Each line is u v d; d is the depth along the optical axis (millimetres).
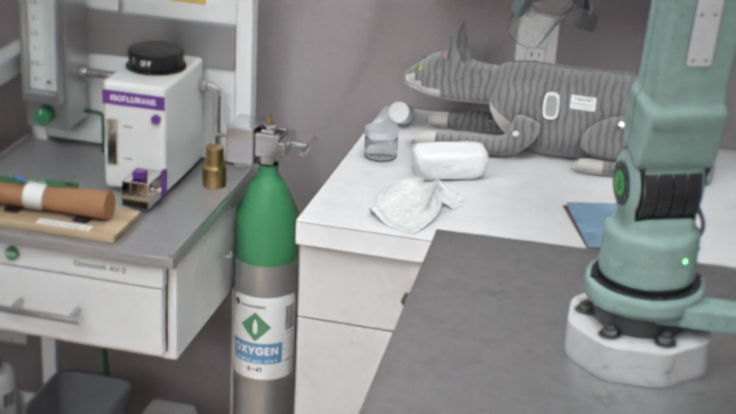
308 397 2326
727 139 2554
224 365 2981
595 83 2407
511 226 2210
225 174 2575
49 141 2745
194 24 2587
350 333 2265
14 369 3115
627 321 1711
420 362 1730
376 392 1662
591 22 1897
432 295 1893
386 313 2236
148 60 2487
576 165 2411
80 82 2649
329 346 2282
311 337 2284
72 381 2869
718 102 1606
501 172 2409
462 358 1744
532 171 2420
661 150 1626
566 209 2277
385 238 2168
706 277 1982
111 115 2482
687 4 1539
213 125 2621
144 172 2450
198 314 2503
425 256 2001
